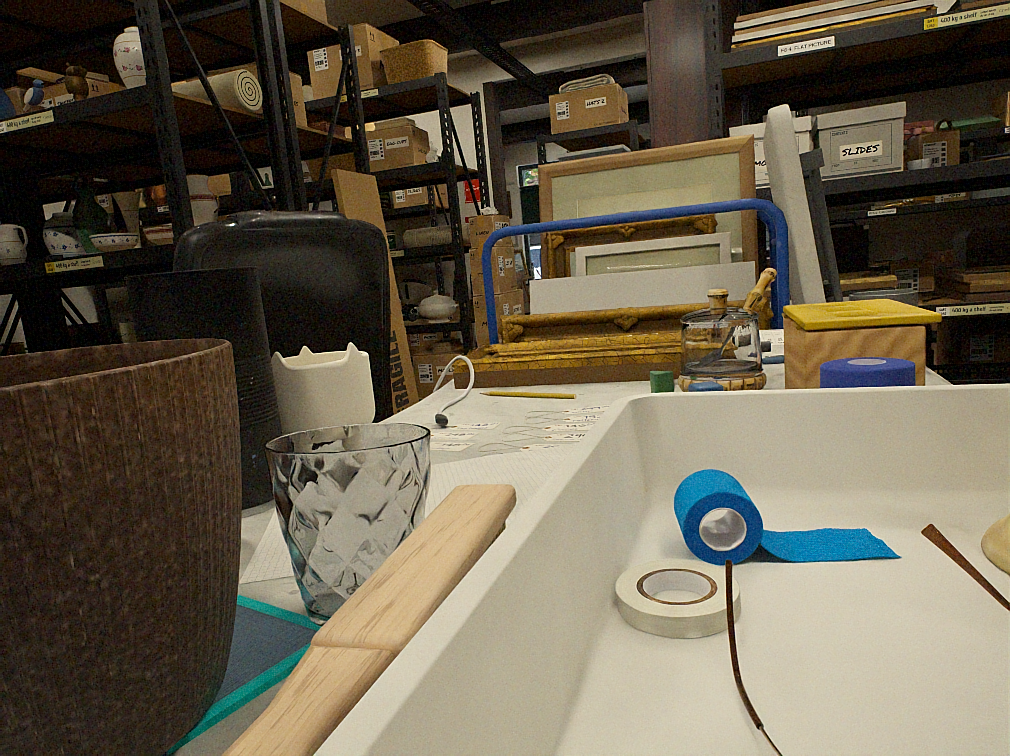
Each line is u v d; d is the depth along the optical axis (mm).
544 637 203
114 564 227
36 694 218
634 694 215
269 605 386
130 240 2459
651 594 276
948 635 230
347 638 227
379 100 4437
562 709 204
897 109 2607
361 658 212
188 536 253
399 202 6810
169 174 2207
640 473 375
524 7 5416
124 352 360
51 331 3432
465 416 857
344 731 124
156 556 240
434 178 4824
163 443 238
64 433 210
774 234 1965
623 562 300
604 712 208
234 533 290
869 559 289
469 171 4645
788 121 1430
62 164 3094
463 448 699
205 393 260
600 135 5443
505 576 185
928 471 345
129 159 3058
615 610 265
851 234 3306
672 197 2011
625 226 2001
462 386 1059
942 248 5846
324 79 4411
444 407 904
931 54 2976
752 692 210
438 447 714
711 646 237
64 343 3415
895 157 2644
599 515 283
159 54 2147
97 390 217
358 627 232
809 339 630
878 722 192
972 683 205
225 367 280
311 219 1504
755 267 1923
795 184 1446
